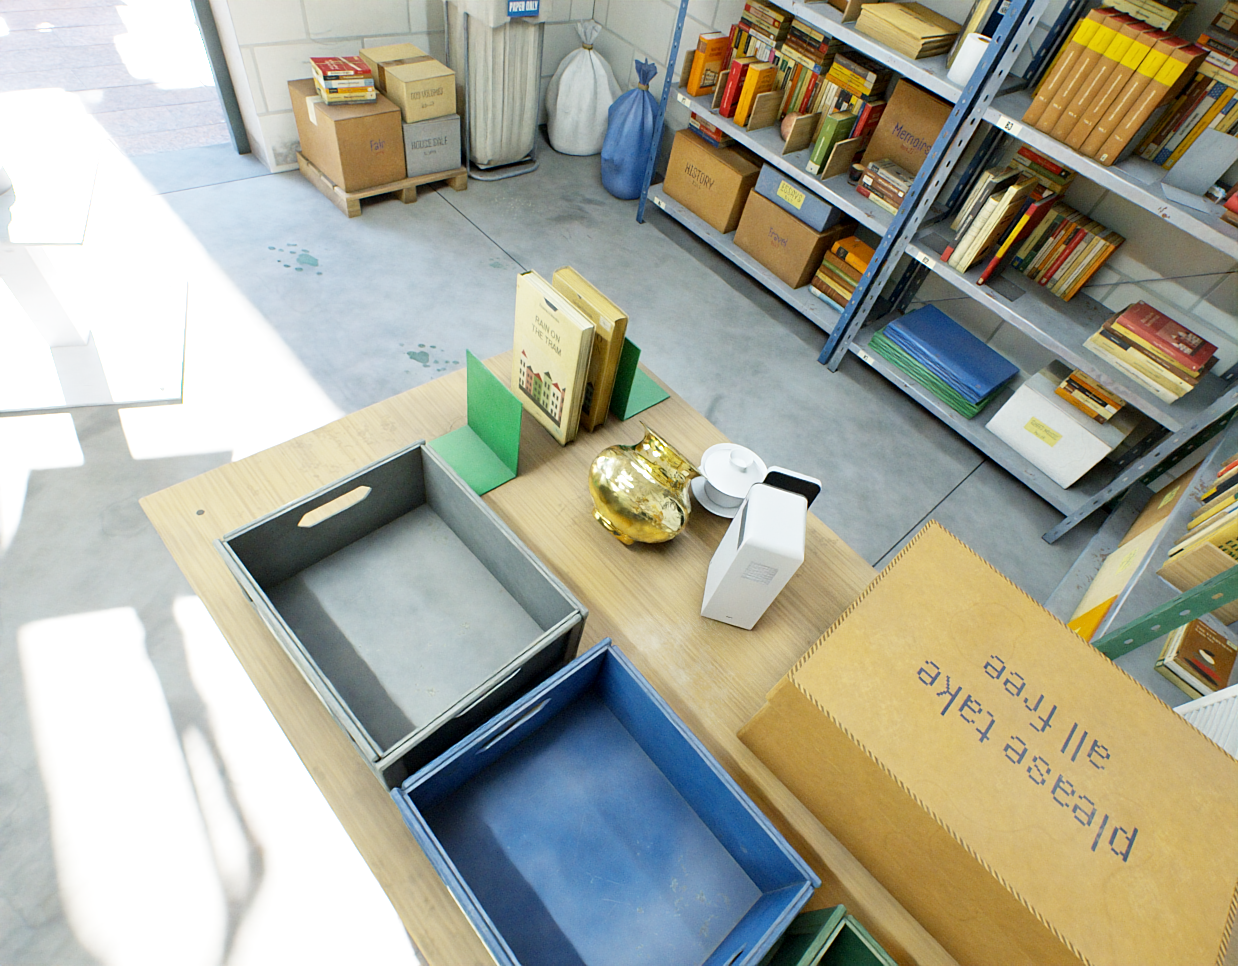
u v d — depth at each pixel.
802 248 2.510
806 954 0.515
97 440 1.782
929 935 0.653
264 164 2.689
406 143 2.574
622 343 0.854
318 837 1.343
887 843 0.623
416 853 0.607
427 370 2.185
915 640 0.644
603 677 0.680
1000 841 0.541
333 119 2.321
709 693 0.760
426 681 0.690
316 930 1.252
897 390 2.646
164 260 2.247
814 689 0.590
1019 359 2.479
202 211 2.441
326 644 0.692
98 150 1.754
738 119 2.423
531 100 2.822
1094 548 2.091
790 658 0.808
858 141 2.280
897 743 0.575
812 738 0.612
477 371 0.818
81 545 1.602
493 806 0.632
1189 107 1.707
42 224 1.546
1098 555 2.075
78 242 1.536
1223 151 1.627
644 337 2.516
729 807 0.596
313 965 1.221
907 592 0.678
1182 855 0.566
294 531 0.680
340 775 0.632
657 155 3.041
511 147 2.938
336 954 1.237
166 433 1.839
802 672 0.598
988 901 0.545
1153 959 0.510
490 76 2.623
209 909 1.239
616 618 0.793
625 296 2.648
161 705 1.429
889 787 0.564
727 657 0.792
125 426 1.826
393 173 2.621
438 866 0.500
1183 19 1.709
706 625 0.812
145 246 2.269
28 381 1.833
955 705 0.610
